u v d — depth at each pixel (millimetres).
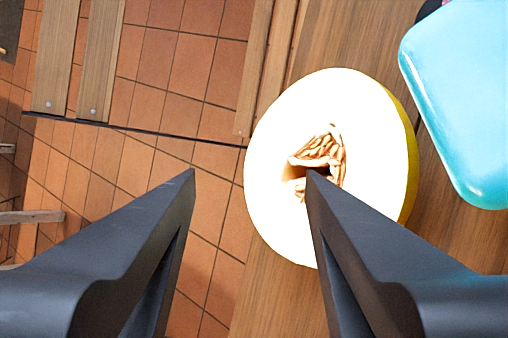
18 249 2781
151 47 1949
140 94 1988
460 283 67
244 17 1587
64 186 2420
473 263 354
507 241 339
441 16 212
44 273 76
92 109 755
